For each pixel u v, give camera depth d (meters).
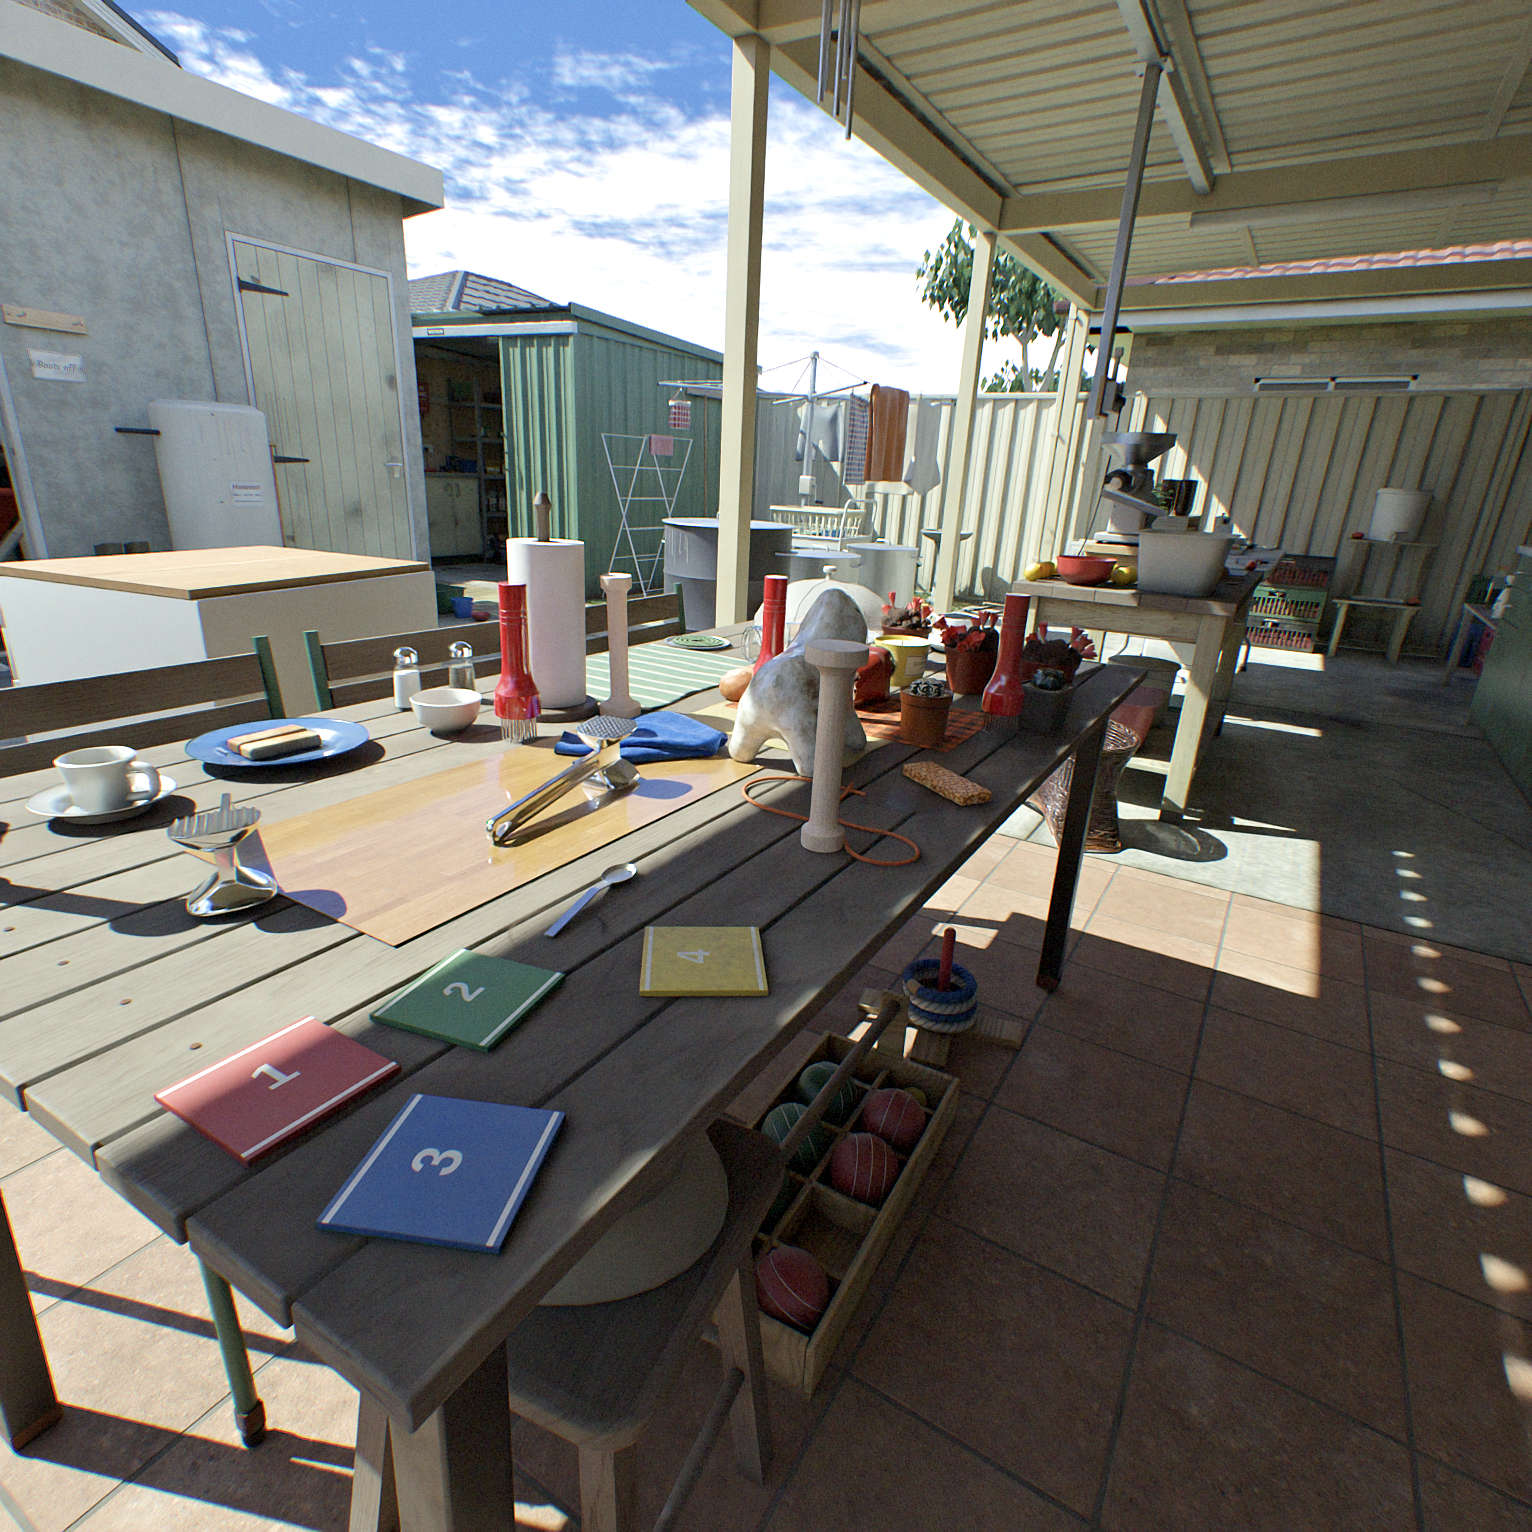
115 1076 0.513
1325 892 2.576
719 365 8.121
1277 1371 1.172
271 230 4.684
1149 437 3.034
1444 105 3.811
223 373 4.624
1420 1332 1.240
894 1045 1.594
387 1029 0.564
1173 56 3.179
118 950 0.637
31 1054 0.528
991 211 4.753
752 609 3.714
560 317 6.579
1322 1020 1.949
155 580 1.986
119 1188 0.454
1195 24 3.169
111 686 1.178
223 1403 1.071
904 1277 1.272
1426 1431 1.112
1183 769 2.969
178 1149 0.463
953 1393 1.118
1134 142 3.157
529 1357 0.666
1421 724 4.558
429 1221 0.419
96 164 4.026
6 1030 0.548
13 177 3.804
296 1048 0.534
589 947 0.669
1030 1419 1.093
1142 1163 1.511
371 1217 0.420
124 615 1.976
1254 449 6.781
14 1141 1.445
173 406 4.130
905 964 2.078
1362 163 4.068
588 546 7.142
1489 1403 1.152
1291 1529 1.000
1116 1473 1.041
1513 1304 1.293
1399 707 4.906
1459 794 3.499
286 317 4.828
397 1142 0.465
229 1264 0.405
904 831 0.918
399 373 5.454
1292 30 3.203
